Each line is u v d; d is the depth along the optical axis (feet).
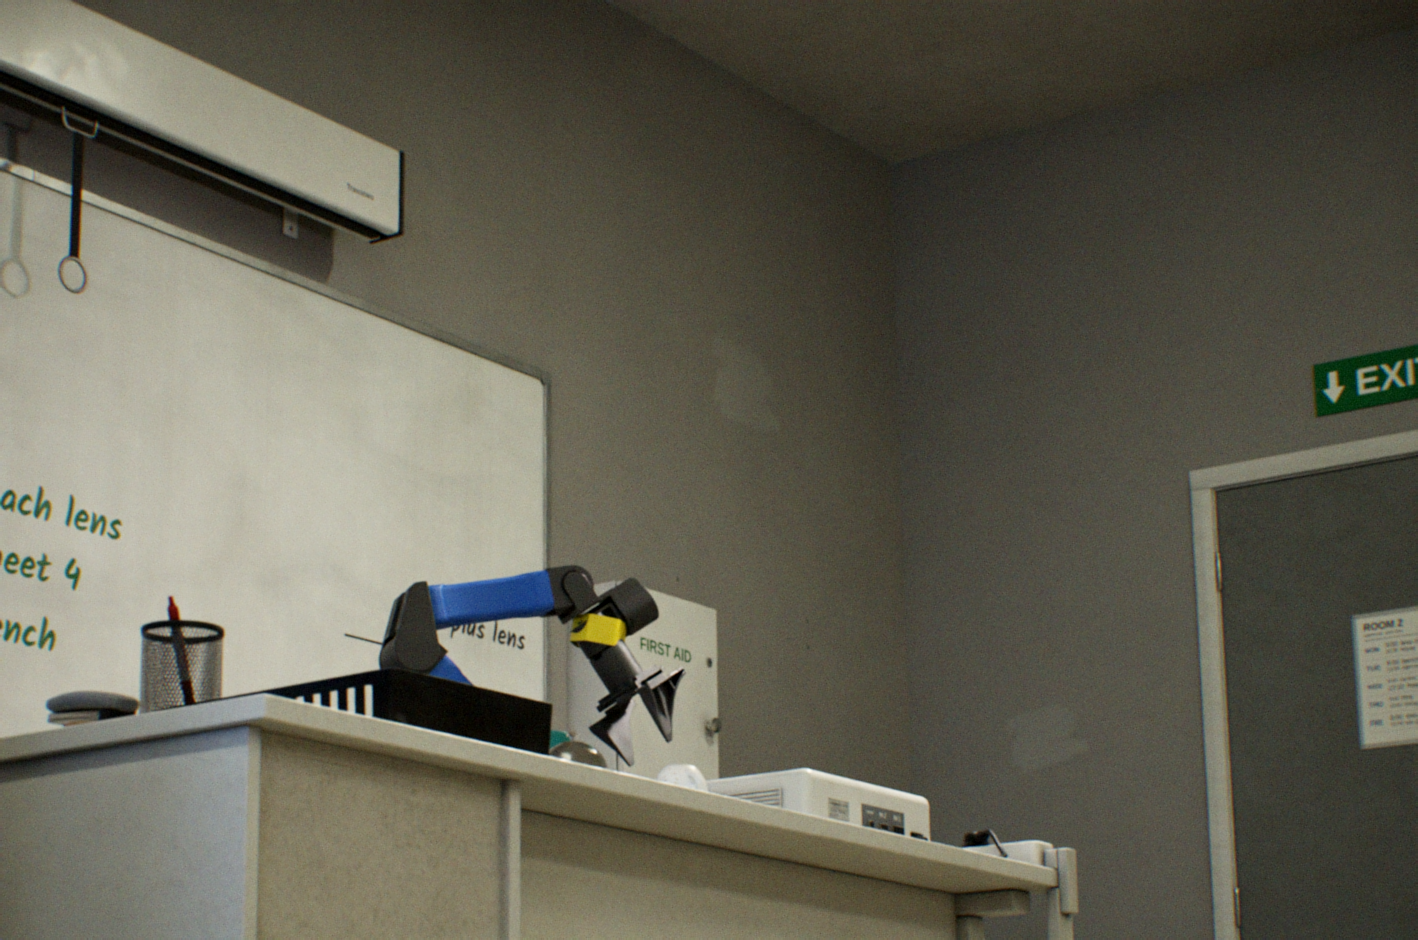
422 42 20.165
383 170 18.713
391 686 9.457
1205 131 23.654
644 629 20.485
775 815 11.005
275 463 18.213
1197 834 22.550
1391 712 21.793
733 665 22.246
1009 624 23.894
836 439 23.998
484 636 19.693
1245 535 22.784
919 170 25.267
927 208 25.144
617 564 21.181
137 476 17.198
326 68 19.267
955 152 25.077
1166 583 23.109
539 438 20.531
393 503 19.105
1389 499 22.124
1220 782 22.472
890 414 24.797
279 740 9.003
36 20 16.349
